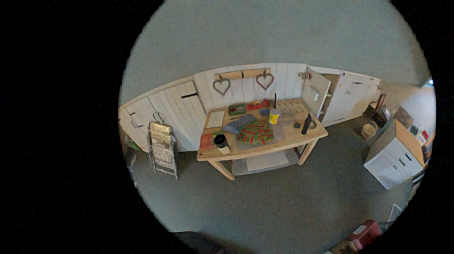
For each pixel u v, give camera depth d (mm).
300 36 419
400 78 1063
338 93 1331
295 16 267
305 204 884
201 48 358
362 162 1252
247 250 406
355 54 574
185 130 960
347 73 1150
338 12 209
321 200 905
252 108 951
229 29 294
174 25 141
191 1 97
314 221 706
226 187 974
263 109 947
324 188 1024
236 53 534
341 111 1678
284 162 1173
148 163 765
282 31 371
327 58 743
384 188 793
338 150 1469
